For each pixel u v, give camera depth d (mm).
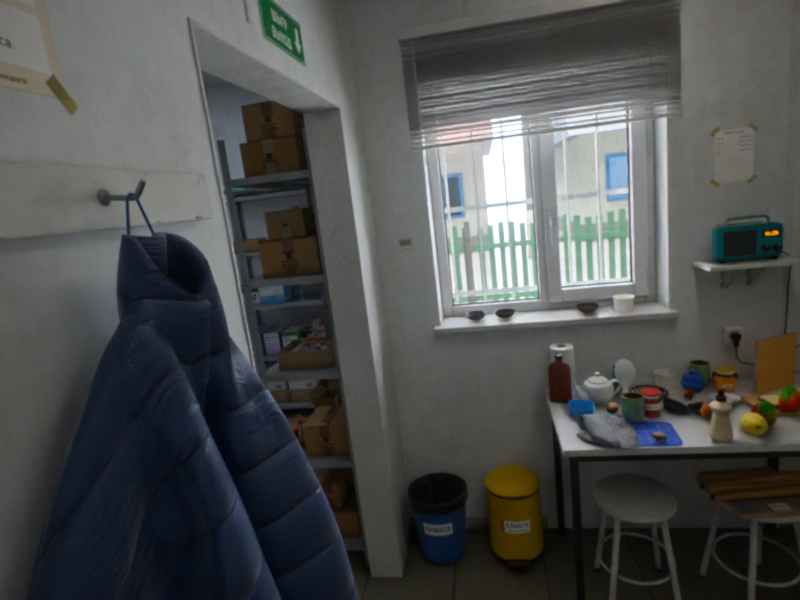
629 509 1861
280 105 2010
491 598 2090
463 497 2265
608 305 2345
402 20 2081
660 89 1963
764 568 2080
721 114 1978
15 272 538
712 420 1705
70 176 597
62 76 621
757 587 1992
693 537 2299
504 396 2363
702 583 2041
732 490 1842
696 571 2105
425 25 2016
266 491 724
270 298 3983
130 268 602
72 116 631
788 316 2098
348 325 2044
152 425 586
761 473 1910
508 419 2385
